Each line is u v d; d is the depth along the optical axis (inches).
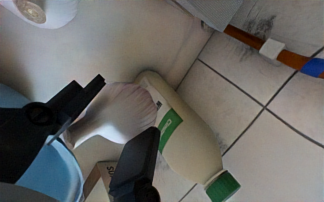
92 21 7.70
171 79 12.78
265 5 9.74
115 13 8.02
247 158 9.30
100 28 8.08
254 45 8.81
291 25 8.74
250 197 8.87
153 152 3.93
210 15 5.80
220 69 11.23
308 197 7.57
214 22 6.12
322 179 7.39
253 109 9.48
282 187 8.04
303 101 7.92
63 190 7.90
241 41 9.53
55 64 7.97
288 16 8.91
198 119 8.05
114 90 4.66
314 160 7.50
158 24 9.54
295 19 8.70
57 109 2.98
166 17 9.53
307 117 7.76
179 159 7.65
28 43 6.98
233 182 6.58
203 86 11.97
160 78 10.48
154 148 4.04
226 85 10.81
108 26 8.22
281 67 8.73
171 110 8.35
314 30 8.20
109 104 4.48
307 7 8.56
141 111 4.74
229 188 6.40
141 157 3.83
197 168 7.13
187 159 7.39
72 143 3.69
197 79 12.41
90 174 14.43
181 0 5.32
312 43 8.12
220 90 11.04
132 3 8.13
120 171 4.06
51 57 7.69
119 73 10.15
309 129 7.67
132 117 4.63
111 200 12.10
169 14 9.51
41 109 2.55
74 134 3.64
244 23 10.47
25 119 2.29
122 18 8.33
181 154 7.56
